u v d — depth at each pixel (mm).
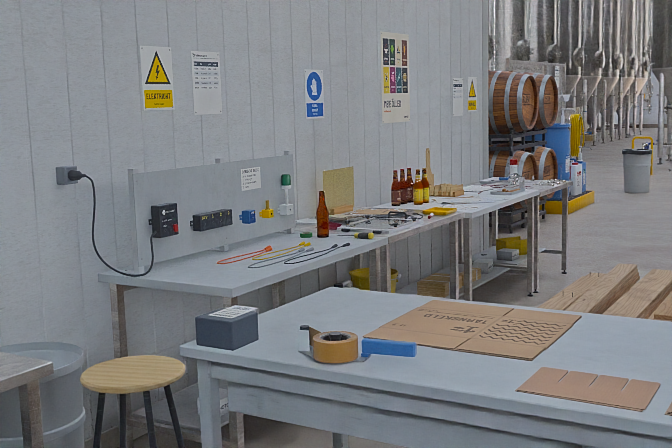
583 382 1787
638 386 1753
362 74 5358
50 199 3281
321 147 4970
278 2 4527
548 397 1716
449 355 2014
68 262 3373
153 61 3727
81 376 2671
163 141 3812
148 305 3778
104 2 3471
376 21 5480
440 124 6428
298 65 4720
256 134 4413
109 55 3508
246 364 2055
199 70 3995
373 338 2161
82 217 3424
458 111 6699
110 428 3619
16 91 3123
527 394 1736
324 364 1973
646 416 1600
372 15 5425
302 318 2396
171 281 3193
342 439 2776
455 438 1888
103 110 3499
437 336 2154
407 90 5902
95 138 3464
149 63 3707
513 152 8994
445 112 6491
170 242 3486
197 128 4008
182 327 3989
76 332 3426
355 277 4828
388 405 1911
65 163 3336
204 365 2166
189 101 3950
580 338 2123
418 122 6087
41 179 3240
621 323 2249
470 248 5084
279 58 4559
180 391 3780
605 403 1664
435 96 6318
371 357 2016
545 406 1677
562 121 10472
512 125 8858
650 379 1805
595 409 1643
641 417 1596
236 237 3867
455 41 6591
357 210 5042
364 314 2421
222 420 3387
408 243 6040
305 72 4779
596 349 2028
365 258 5499
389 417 1969
